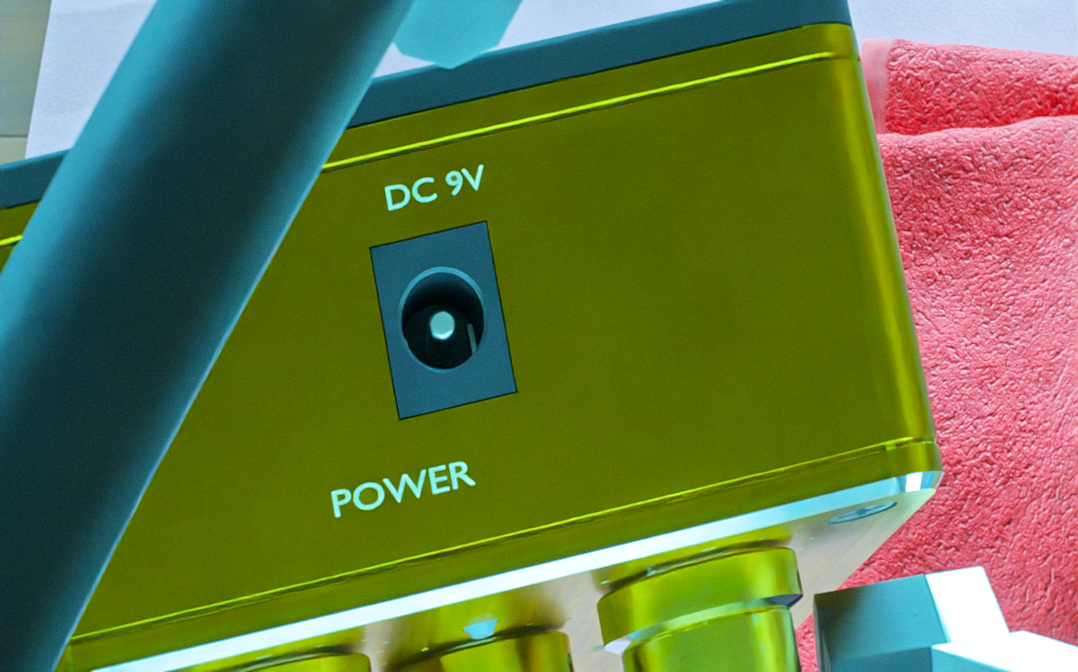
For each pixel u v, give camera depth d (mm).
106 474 70
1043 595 513
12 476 69
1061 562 513
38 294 69
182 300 70
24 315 69
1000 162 555
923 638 232
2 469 69
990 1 587
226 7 70
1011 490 523
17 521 69
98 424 69
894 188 554
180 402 71
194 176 70
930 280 547
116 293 69
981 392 534
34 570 69
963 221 552
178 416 71
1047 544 515
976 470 526
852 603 241
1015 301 542
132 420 70
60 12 606
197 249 70
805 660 521
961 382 536
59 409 69
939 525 525
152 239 69
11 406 69
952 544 523
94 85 596
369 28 72
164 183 70
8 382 69
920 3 588
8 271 71
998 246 549
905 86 570
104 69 598
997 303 543
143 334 70
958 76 569
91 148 71
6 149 592
